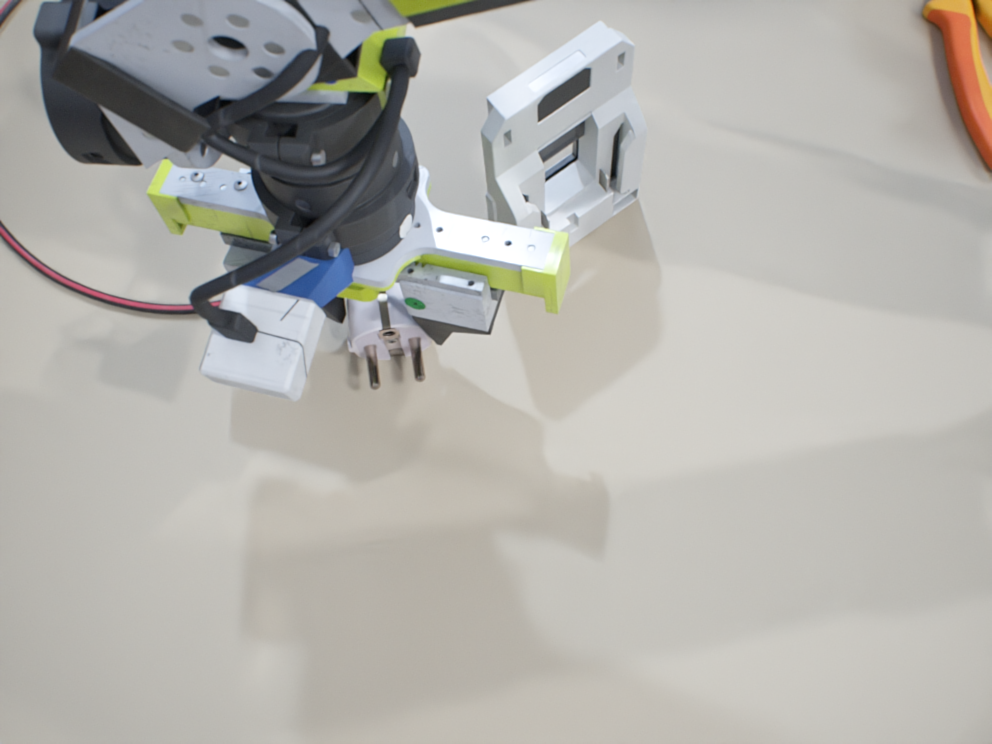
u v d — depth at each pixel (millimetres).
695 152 606
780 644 513
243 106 341
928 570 520
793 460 543
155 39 325
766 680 507
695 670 511
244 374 402
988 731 494
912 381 553
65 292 597
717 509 536
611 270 584
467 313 480
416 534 540
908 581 519
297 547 541
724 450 546
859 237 582
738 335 567
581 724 505
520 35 639
